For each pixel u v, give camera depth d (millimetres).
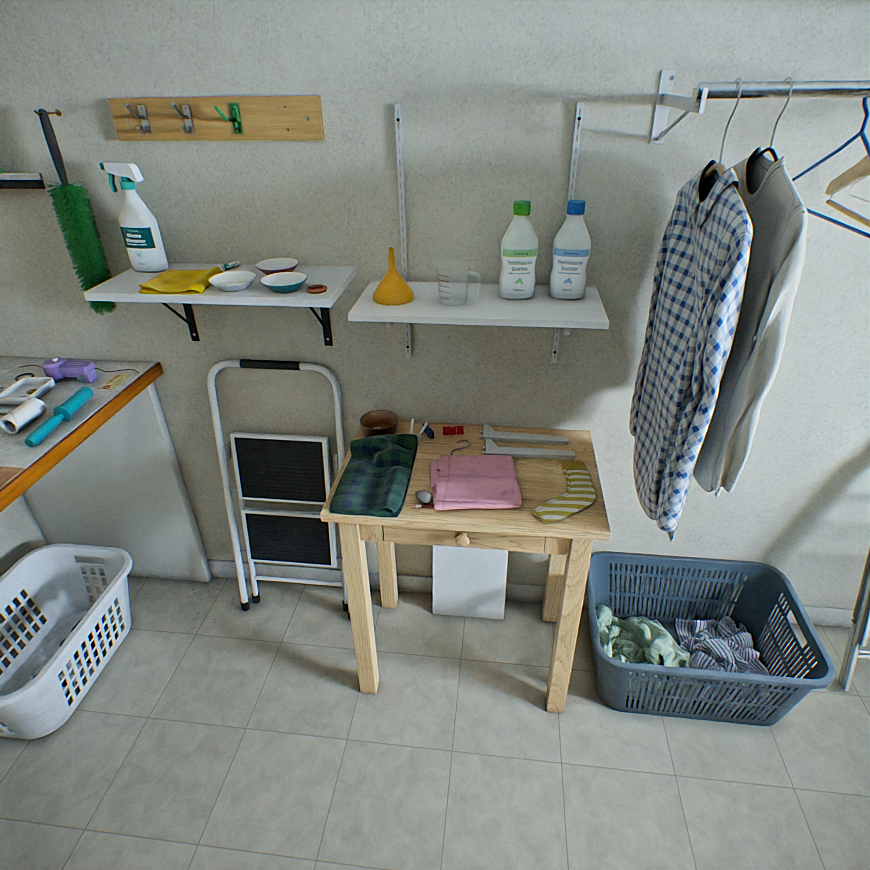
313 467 1806
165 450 1883
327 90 1319
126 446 1894
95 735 1695
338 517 1385
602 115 1282
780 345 968
